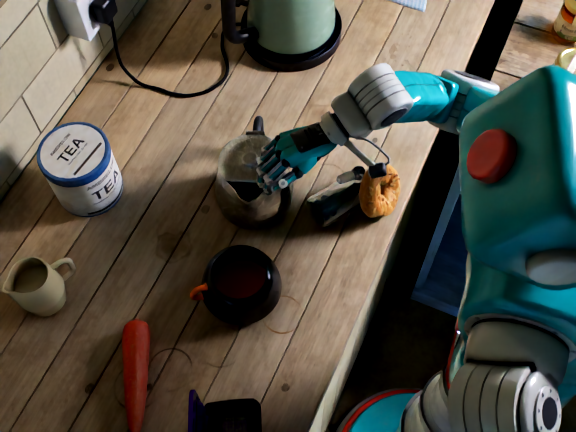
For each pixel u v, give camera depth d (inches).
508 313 26.90
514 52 52.69
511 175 22.07
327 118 33.97
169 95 49.98
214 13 53.47
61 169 42.14
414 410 52.45
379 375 75.72
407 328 78.08
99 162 42.32
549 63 52.15
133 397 38.84
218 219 45.30
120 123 48.93
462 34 52.05
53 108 48.00
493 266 23.10
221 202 43.62
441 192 85.94
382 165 33.39
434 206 85.06
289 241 44.48
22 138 46.00
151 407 39.83
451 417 26.90
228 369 40.76
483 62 72.76
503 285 26.89
